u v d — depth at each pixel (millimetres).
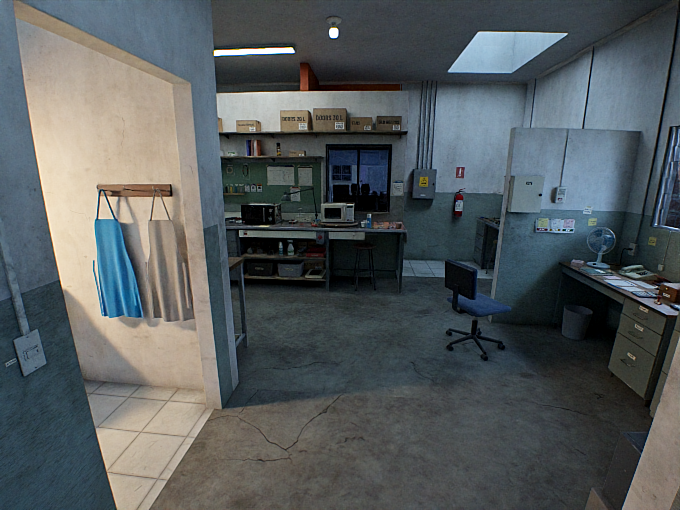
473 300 3180
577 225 3423
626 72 3318
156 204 2217
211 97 2058
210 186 2096
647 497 818
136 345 2514
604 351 3136
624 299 2575
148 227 2202
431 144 5960
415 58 4557
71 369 1103
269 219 4695
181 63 1708
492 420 2259
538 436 2108
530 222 3456
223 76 5472
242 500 1680
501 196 6087
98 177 2201
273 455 1968
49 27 1048
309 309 4117
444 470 1869
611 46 3531
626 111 3331
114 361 2571
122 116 2086
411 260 6458
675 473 744
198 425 2193
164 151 2122
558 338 3403
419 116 5858
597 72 3779
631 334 2434
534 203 3322
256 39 3922
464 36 3760
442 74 5280
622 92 3383
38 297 980
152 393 2502
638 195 3175
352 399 2480
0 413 864
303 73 4828
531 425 2205
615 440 2052
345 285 5002
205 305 2154
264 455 1966
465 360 3006
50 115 2120
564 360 2992
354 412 2343
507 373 2803
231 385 2515
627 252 3310
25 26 1986
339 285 5000
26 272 940
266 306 4195
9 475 882
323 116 4593
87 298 2447
